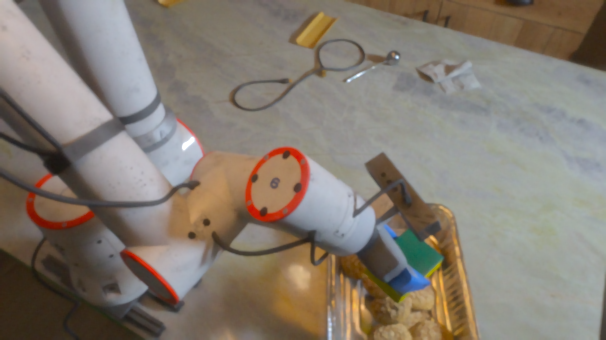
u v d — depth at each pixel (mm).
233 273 798
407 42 1278
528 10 1470
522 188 929
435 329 709
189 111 1080
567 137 1028
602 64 1881
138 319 720
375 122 1058
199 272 453
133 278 717
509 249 833
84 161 396
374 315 730
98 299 712
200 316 745
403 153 992
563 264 813
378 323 739
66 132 388
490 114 1079
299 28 1322
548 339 723
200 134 1028
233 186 474
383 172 543
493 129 1044
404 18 1362
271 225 431
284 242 840
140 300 763
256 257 819
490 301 765
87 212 594
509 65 1209
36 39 387
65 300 1593
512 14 1503
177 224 437
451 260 777
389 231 668
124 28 545
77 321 1543
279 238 846
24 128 384
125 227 421
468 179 944
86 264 652
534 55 1240
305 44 1261
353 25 1335
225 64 1204
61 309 1571
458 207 896
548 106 1099
